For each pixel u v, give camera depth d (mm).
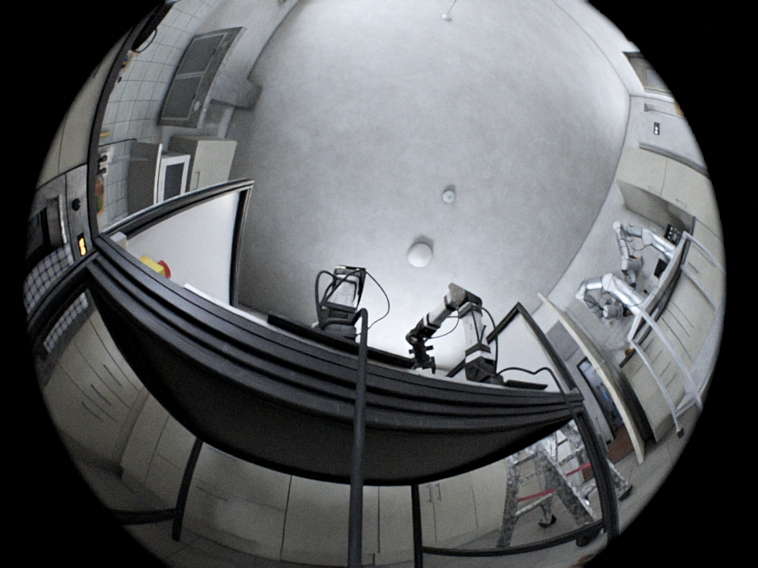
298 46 947
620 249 914
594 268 1668
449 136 1469
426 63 1088
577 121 1089
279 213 1849
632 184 785
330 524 638
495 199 1749
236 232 674
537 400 294
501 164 1557
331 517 685
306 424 282
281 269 2176
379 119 1416
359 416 115
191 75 437
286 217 1873
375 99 1314
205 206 433
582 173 1428
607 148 1121
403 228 1944
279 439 365
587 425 303
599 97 728
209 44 332
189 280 473
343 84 1227
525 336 781
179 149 819
